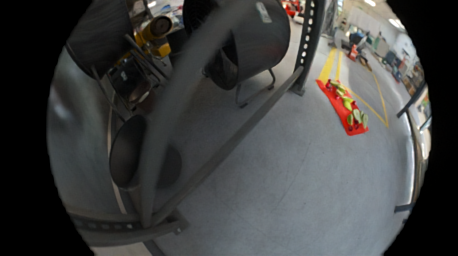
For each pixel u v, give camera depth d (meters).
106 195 0.221
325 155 0.431
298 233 0.281
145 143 0.121
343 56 0.970
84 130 0.248
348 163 0.383
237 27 0.248
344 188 0.330
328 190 0.349
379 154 0.338
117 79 0.565
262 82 0.711
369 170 0.323
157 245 0.255
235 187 0.419
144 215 0.156
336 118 0.518
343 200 0.302
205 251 0.270
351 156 0.396
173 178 0.417
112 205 0.218
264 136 0.519
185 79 0.108
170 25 0.865
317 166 0.414
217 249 0.278
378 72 0.846
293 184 0.395
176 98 0.113
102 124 0.486
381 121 0.439
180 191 0.271
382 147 0.349
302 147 0.469
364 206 0.235
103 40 0.124
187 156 0.506
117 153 0.300
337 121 0.508
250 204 0.378
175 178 0.433
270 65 0.493
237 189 0.414
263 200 0.381
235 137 0.343
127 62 0.591
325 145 0.455
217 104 0.650
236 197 0.398
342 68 0.794
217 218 0.356
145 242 0.216
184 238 0.301
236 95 0.542
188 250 0.266
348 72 0.759
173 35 0.619
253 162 0.465
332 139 0.463
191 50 0.094
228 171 0.456
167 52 1.056
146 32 0.764
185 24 0.444
